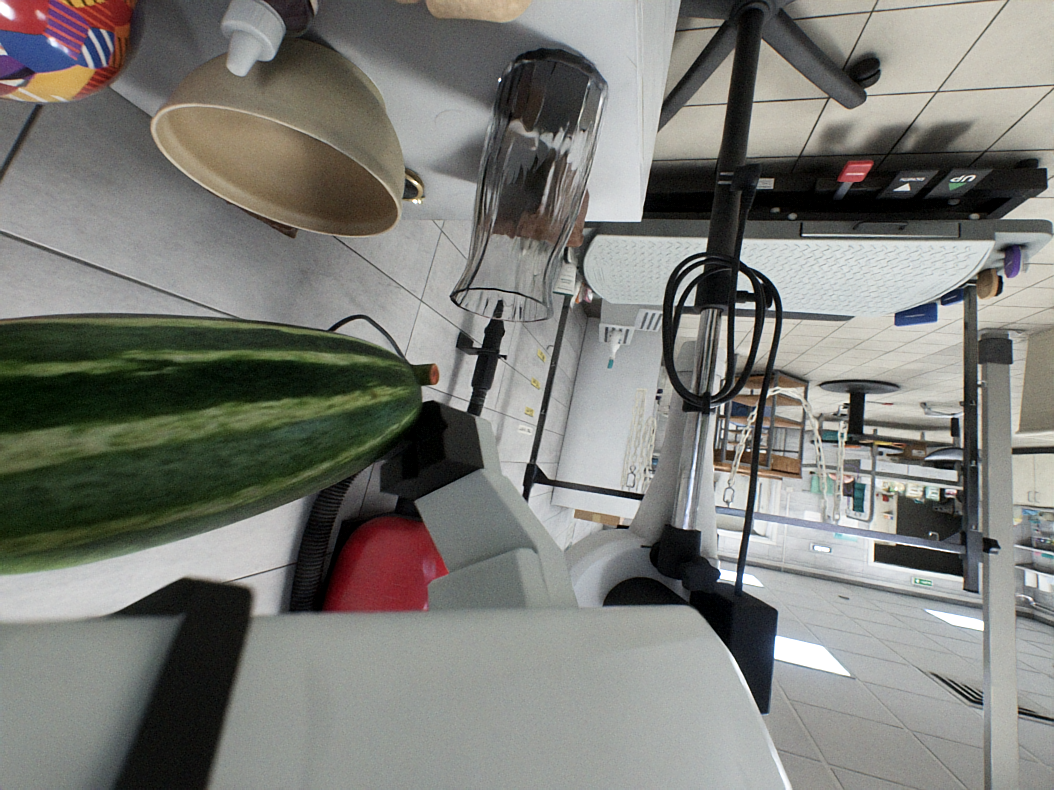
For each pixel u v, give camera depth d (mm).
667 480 628
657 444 7343
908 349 2620
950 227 1090
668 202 1358
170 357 53
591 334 2847
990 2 786
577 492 2608
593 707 53
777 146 1192
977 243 1076
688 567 497
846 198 1229
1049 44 841
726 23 779
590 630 63
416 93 345
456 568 84
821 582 6129
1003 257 1159
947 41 862
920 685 3115
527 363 1747
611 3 256
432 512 86
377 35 299
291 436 59
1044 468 5212
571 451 2679
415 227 874
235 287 533
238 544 592
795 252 1237
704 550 596
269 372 58
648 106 386
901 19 835
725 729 72
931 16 822
